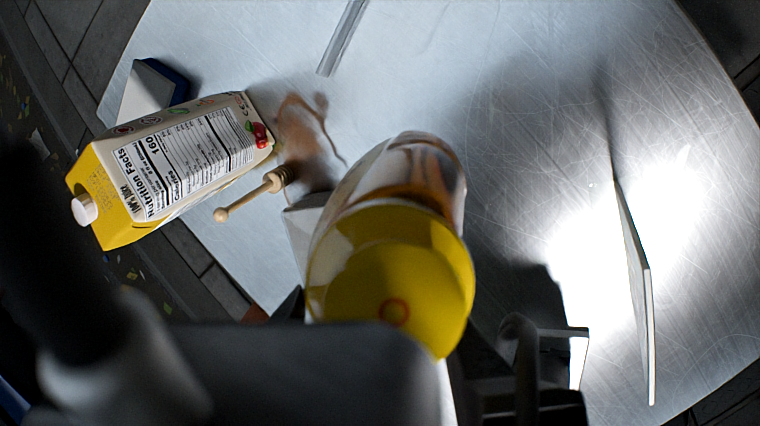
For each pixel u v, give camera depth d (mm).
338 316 99
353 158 431
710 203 325
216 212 365
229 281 1313
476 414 123
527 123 365
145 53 468
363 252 97
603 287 390
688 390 389
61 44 1239
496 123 374
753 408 876
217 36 430
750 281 328
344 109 416
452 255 113
